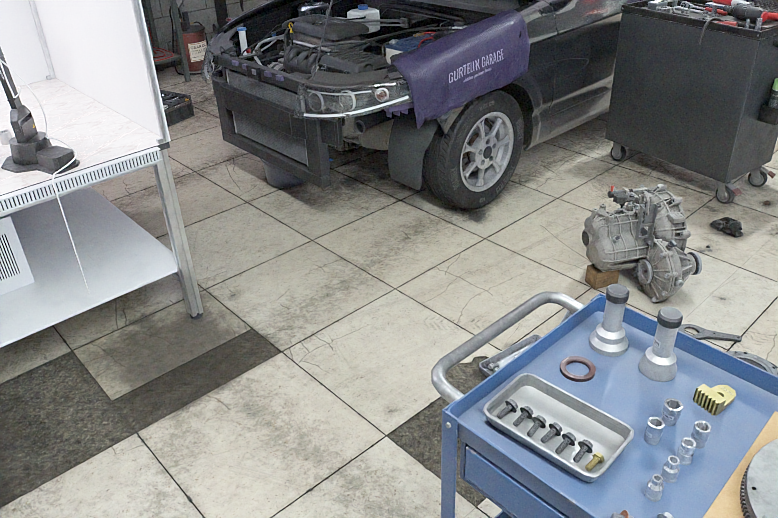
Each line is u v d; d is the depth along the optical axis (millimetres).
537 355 1190
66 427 2239
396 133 3204
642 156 3984
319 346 2562
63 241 2863
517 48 3131
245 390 2365
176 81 5690
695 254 2695
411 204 3549
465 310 2726
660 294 2655
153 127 2408
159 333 2666
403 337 2591
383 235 3277
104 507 1948
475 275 2944
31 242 2866
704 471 964
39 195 2078
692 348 1171
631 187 3632
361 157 4114
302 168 3258
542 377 1152
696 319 2615
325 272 3010
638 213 2698
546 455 988
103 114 2632
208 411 2281
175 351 2565
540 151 4097
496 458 985
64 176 2128
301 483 2006
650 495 920
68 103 2778
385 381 2381
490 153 3337
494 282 2892
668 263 2576
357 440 2146
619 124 3753
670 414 1027
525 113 3549
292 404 2297
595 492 942
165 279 3008
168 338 2637
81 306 2436
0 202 2004
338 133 2988
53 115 2652
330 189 3742
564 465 967
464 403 1070
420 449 2110
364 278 2956
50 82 3068
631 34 3489
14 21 2927
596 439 1021
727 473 958
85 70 2750
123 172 2239
